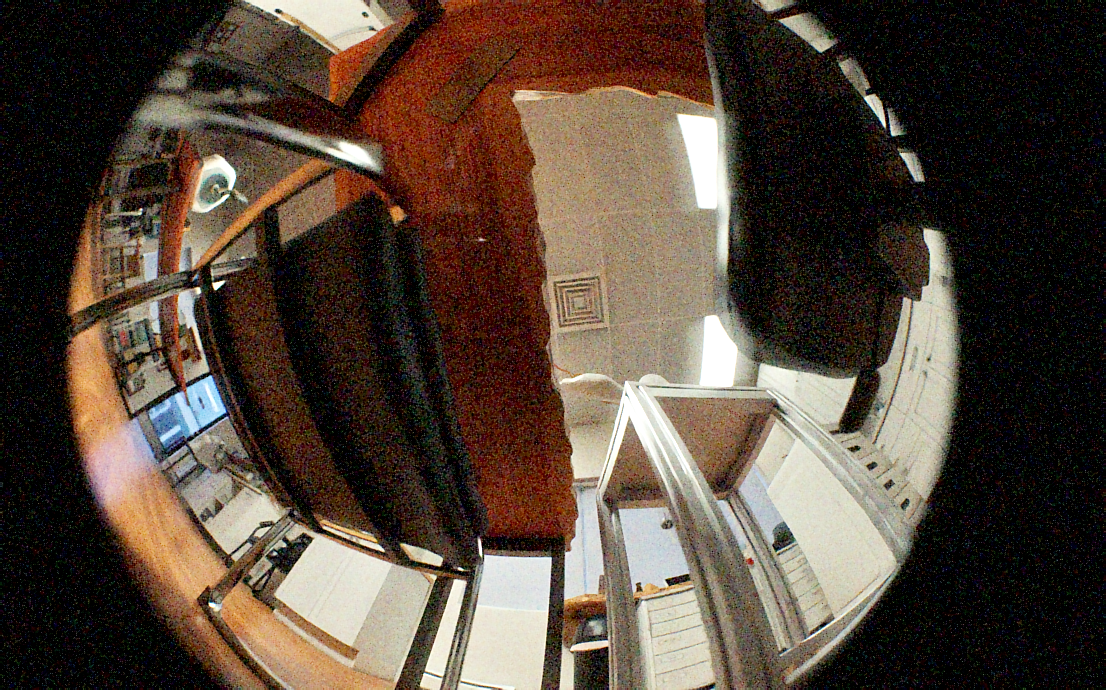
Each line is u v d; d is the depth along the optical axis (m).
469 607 0.277
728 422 0.455
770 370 2.246
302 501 0.382
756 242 0.129
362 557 1.204
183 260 2.195
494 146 0.427
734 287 0.157
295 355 0.229
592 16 0.267
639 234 2.421
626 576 0.332
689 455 0.267
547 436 0.623
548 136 2.205
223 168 0.765
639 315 2.702
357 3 0.743
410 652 0.384
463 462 0.313
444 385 0.283
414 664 0.346
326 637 0.635
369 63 0.322
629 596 0.293
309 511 0.391
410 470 0.239
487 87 0.378
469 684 0.689
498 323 0.547
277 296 0.205
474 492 0.342
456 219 0.487
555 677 0.309
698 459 0.495
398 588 1.130
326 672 0.261
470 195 0.467
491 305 0.536
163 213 0.601
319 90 2.083
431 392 0.277
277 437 0.319
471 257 0.509
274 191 0.168
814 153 0.088
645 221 2.364
